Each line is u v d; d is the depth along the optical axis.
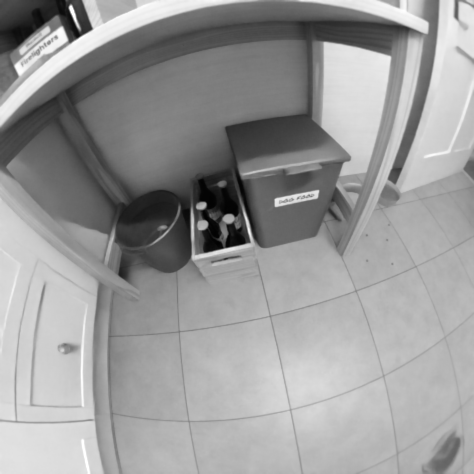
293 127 0.583
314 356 0.553
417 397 0.359
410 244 0.685
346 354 0.531
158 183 0.867
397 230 0.737
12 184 0.267
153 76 0.498
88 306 0.576
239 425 0.462
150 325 0.704
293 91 0.608
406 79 0.204
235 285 0.747
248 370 0.567
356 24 0.228
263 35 0.420
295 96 0.625
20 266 0.337
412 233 0.711
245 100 0.627
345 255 0.725
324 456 0.343
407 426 0.310
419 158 0.651
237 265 0.671
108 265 0.642
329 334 0.583
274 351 0.589
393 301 0.583
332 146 0.495
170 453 0.411
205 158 0.809
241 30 0.402
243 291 0.729
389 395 0.405
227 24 0.358
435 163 0.705
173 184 0.888
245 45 0.458
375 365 0.481
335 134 0.771
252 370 0.565
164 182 0.870
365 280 0.656
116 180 0.769
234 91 0.594
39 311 0.369
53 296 0.438
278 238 0.759
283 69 0.536
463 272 0.532
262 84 0.581
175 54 0.441
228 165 0.856
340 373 0.500
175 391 0.551
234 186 0.893
